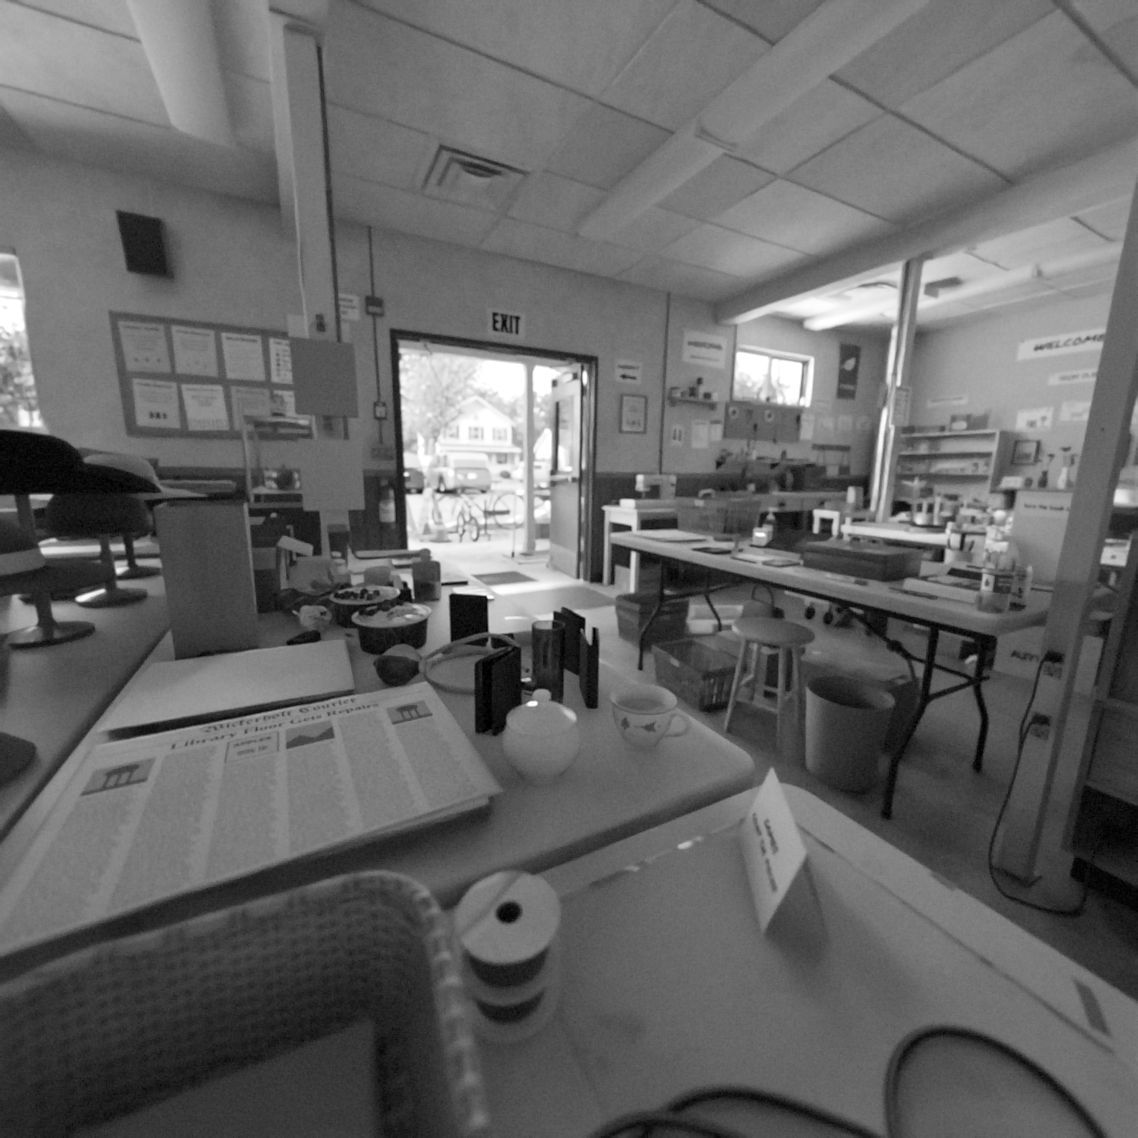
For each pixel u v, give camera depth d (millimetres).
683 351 4935
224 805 474
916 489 3502
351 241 3482
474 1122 199
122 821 451
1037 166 2733
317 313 1877
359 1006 315
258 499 3488
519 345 4161
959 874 1393
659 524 5170
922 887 434
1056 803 1701
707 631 3410
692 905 413
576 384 4737
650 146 2610
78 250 2870
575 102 2303
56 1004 258
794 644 1924
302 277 1838
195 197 3064
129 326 3016
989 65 2064
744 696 2478
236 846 424
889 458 3705
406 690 724
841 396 6120
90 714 716
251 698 726
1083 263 3764
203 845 423
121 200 2916
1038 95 2223
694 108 2331
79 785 501
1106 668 1264
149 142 2632
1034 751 1327
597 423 4631
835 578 1667
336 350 1887
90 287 2918
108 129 2534
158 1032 276
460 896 439
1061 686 1269
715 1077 296
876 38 1842
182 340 3141
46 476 877
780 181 2907
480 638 1003
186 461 3266
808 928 394
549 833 493
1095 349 4713
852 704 1914
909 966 365
